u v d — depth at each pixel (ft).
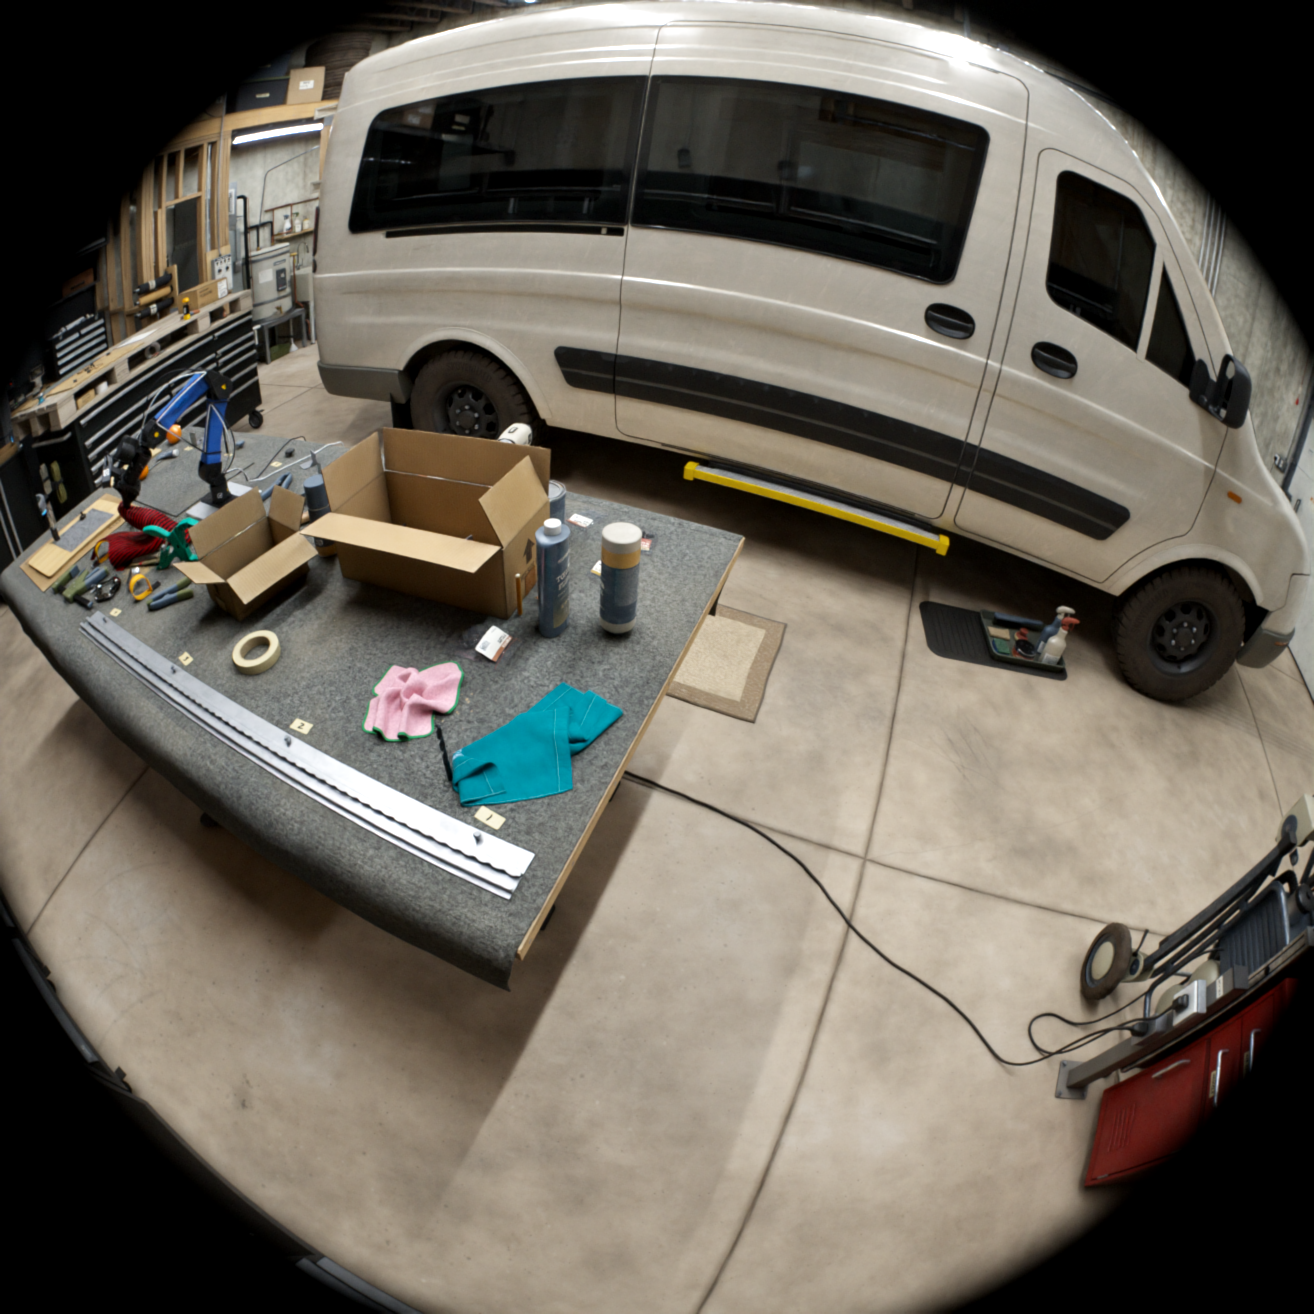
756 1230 3.440
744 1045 4.751
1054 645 8.424
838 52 4.899
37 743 5.694
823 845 6.330
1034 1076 4.337
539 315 8.458
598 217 7.241
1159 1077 3.195
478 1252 3.072
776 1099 4.375
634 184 6.814
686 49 5.418
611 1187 3.707
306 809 3.126
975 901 5.855
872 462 8.179
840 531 10.864
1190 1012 2.868
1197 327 5.034
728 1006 5.023
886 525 8.578
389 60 6.192
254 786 3.166
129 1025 3.646
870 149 9.702
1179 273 4.765
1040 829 6.541
